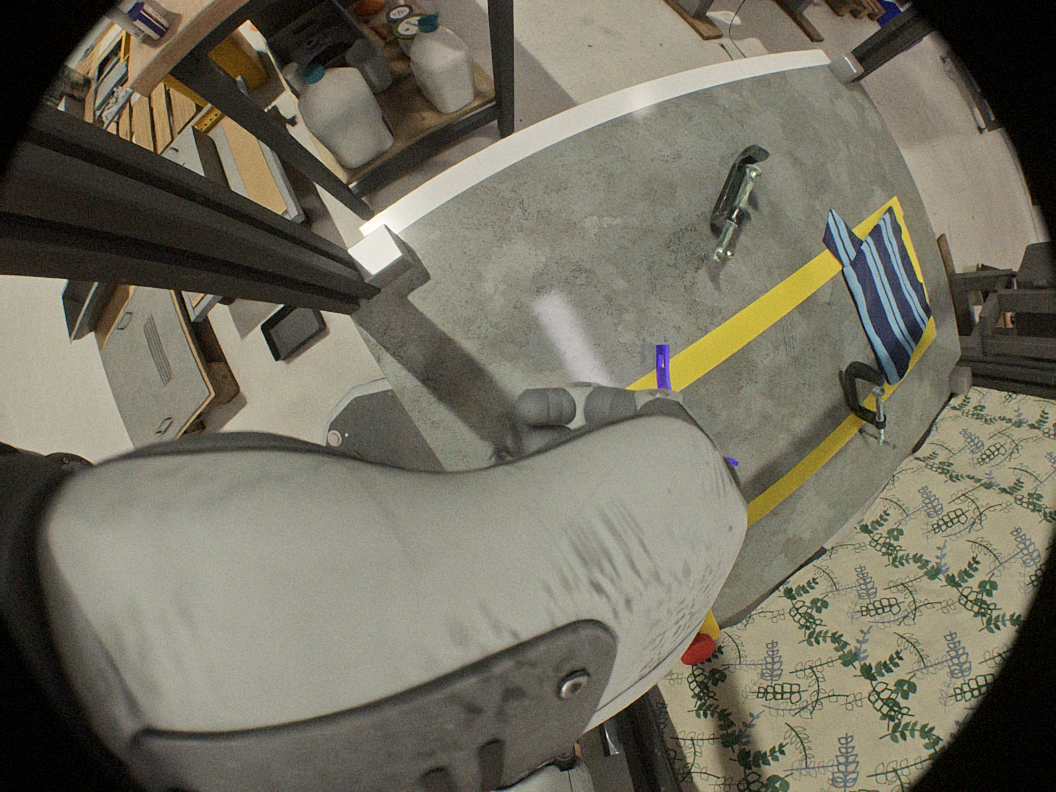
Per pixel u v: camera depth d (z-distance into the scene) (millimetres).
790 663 241
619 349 292
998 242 888
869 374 239
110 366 954
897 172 244
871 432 304
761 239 273
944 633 118
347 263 243
